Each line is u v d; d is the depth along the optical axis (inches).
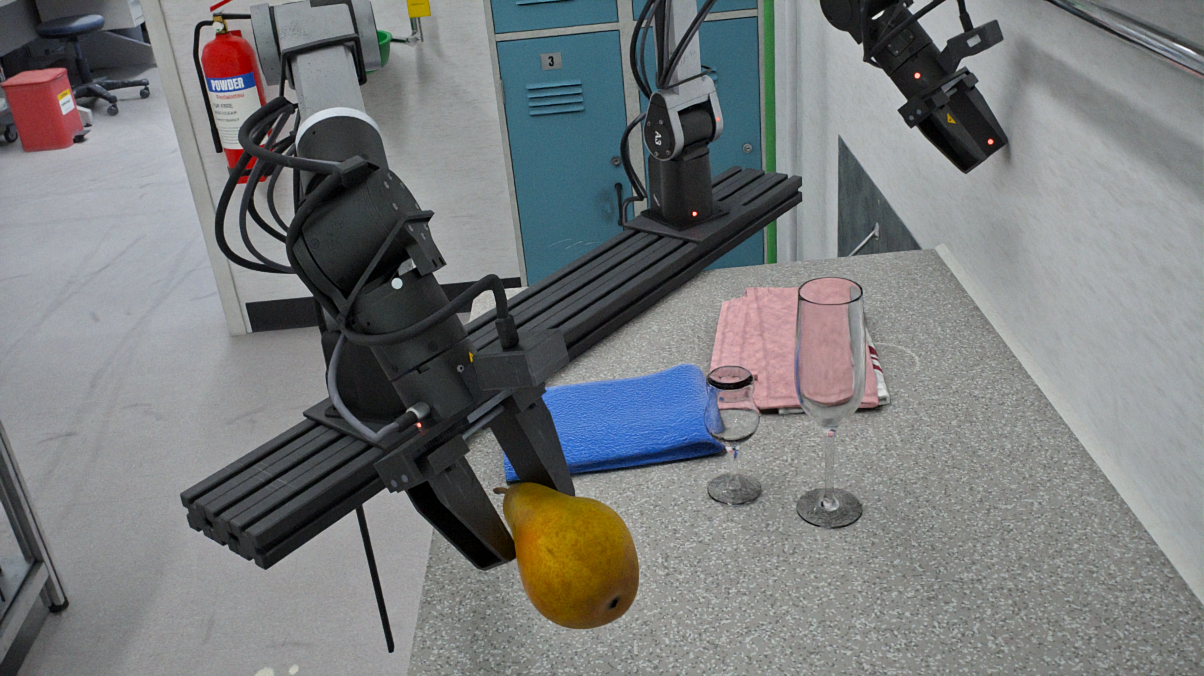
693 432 42.10
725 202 60.76
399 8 121.79
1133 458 37.79
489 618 35.35
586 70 107.27
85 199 192.77
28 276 162.85
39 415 124.74
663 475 41.47
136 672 86.26
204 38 122.69
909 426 42.87
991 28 43.56
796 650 32.87
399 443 42.11
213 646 88.10
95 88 245.69
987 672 31.42
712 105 56.96
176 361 133.65
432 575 37.52
